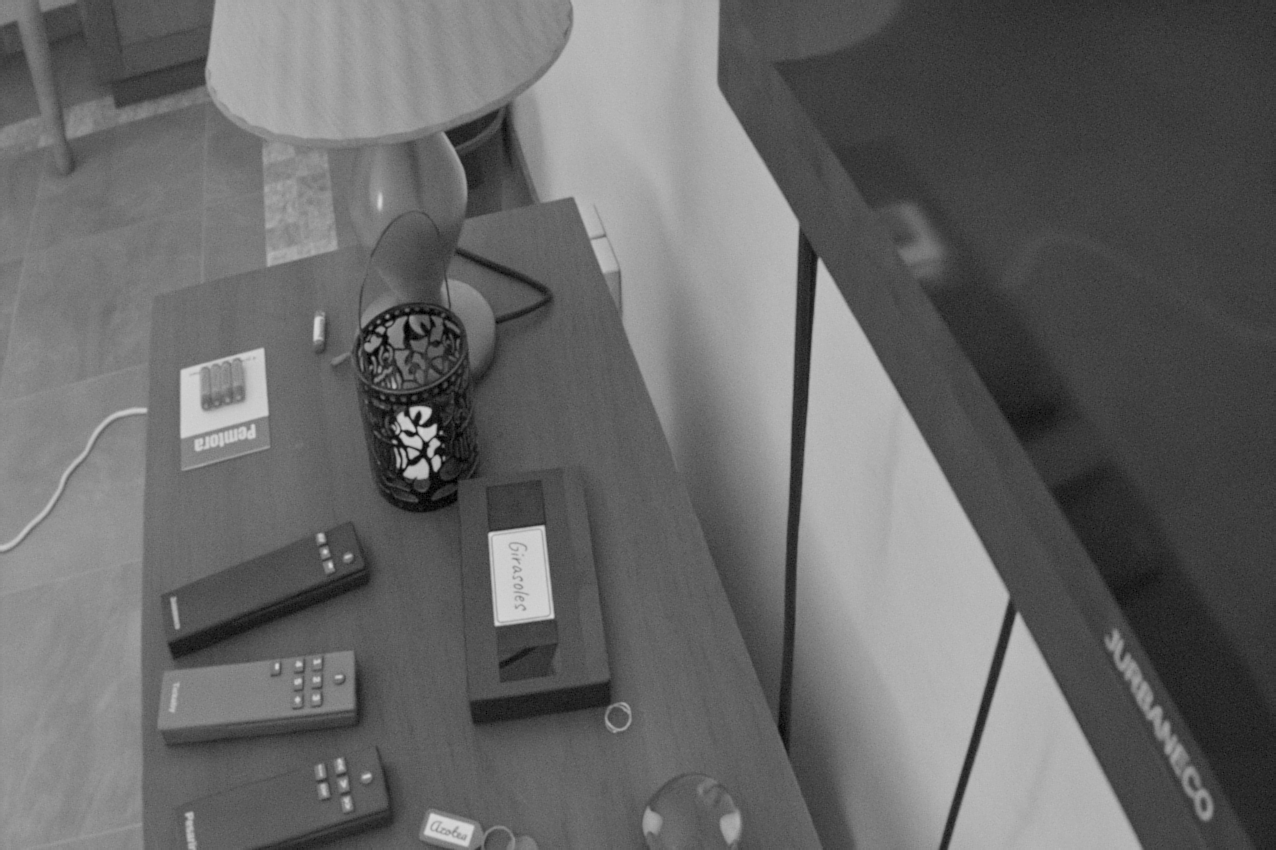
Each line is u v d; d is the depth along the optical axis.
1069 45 0.294
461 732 0.816
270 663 0.828
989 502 0.384
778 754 0.805
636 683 0.844
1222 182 0.244
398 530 0.938
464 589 0.867
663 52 1.152
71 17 2.739
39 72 2.165
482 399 1.037
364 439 1.005
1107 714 0.328
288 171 2.295
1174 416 0.277
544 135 1.919
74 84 2.591
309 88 0.772
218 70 0.829
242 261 2.102
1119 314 0.294
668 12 1.111
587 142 1.588
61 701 1.470
